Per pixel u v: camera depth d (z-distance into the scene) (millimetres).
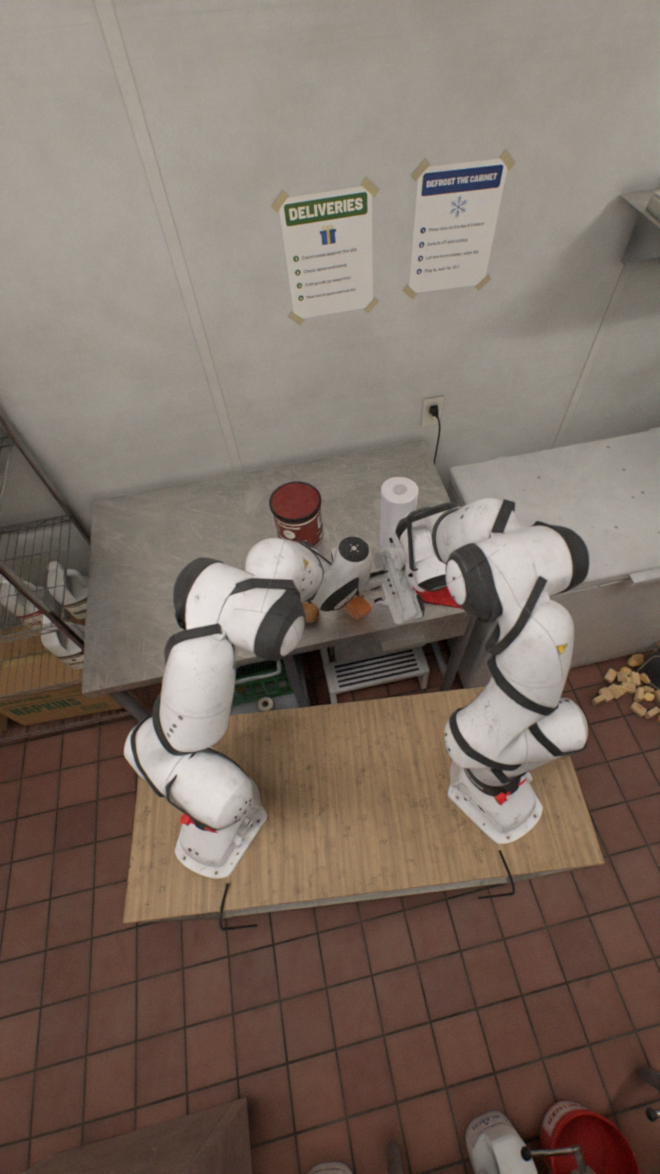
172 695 762
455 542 873
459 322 1491
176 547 1621
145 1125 1569
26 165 1010
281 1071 1622
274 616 759
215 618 776
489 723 857
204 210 1131
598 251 1405
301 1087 1601
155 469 1693
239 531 1647
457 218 1257
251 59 956
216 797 843
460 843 1137
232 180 1098
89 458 1601
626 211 1333
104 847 1983
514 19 990
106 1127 1569
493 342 1572
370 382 1597
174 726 787
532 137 1153
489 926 1806
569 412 1885
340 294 1349
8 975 1779
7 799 2091
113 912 1867
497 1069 1608
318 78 997
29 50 889
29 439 1500
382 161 1128
